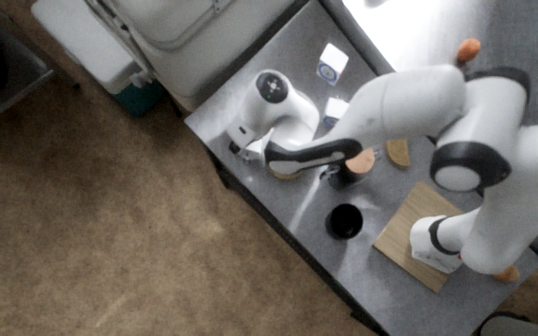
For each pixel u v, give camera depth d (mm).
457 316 1139
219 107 1021
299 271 1962
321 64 1013
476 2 1137
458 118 531
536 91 1171
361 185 1088
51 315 1779
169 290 1856
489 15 1144
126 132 1823
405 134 565
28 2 1769
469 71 1116
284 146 698
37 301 1770
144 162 1835
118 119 1818
